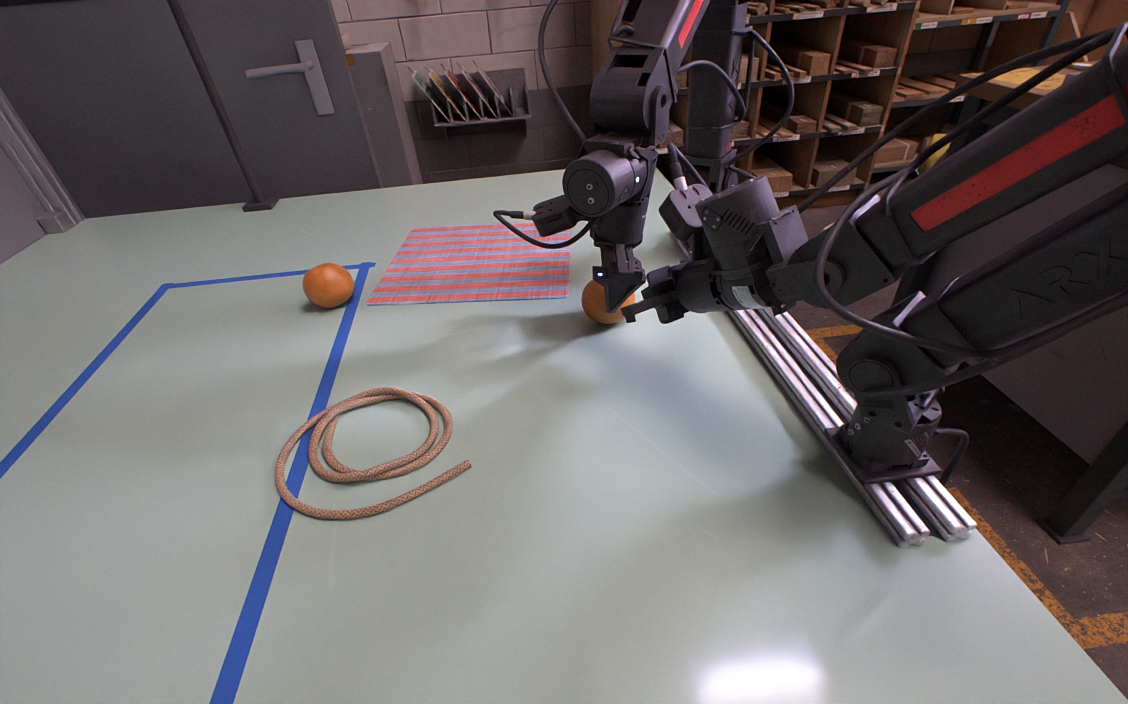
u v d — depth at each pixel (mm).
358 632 429
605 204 565
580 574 456
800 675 382
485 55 2950
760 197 456
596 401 629
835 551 456
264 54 1255
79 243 1132
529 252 951
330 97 1322
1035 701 359
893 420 440
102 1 1167
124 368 750
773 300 486
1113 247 309
